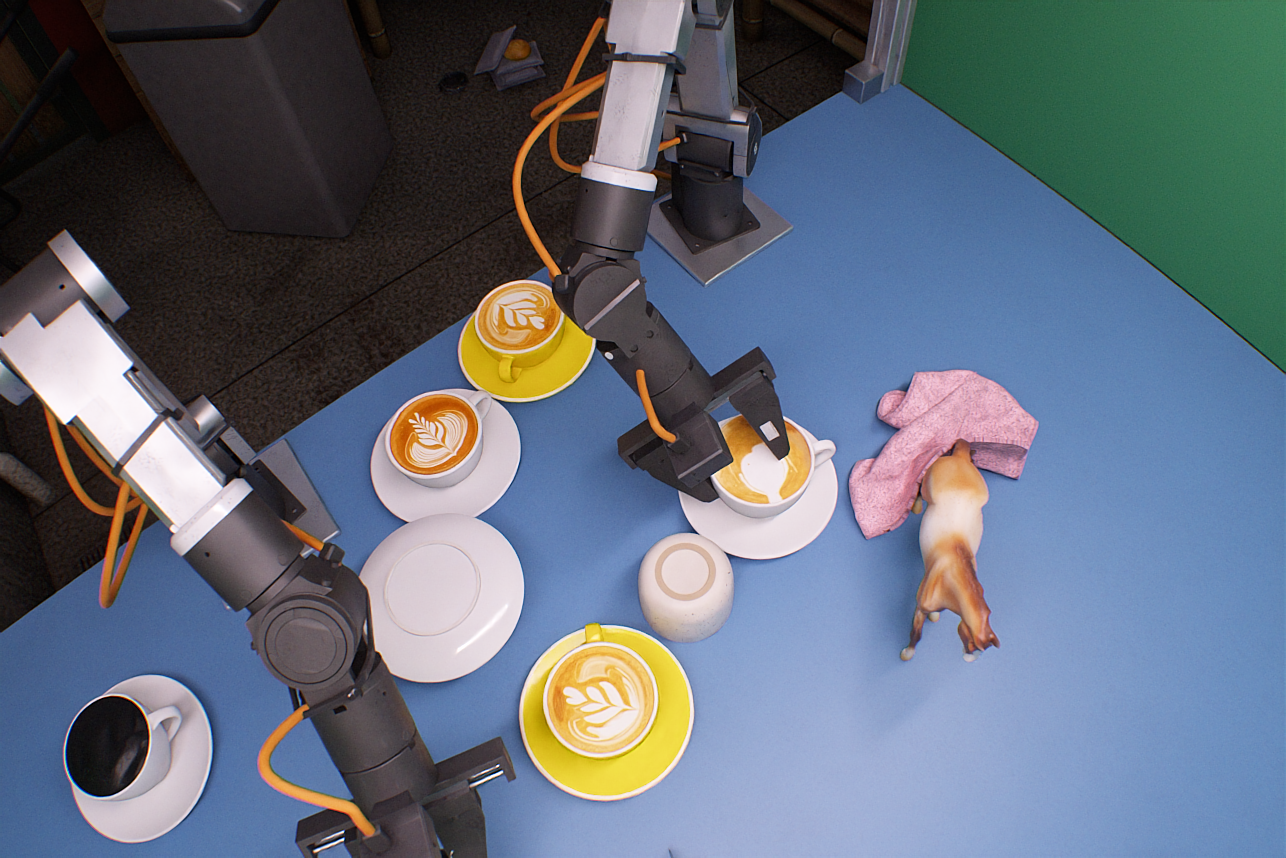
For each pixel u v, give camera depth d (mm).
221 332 1894
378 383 911
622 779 680
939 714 705
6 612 1332
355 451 870
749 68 2250
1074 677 711
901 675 724
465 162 2122
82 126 2241
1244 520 771
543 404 885
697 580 711
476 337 915
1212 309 897
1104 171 922
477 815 534
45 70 2056
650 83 595
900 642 739
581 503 826
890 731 701
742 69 2249
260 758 429
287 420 1759
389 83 2317
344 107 1873
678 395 686
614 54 596
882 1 1003
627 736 652
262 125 1695
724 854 659
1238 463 803
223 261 2009
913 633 692
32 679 756
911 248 964
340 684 479
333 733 487
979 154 1039
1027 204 992
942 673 722
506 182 2075
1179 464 807
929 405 817
